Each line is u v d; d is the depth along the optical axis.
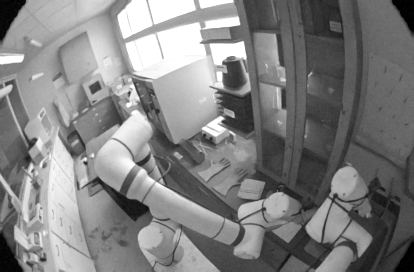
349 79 0.475
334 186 0.430
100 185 1.757
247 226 0.625
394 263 0.384
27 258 0.601
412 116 0.399
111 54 3.774
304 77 0.642
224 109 1.178
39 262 0.680
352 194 0.369
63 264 0.893
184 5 1.463
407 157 0.489
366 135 0.770
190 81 1.502
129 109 2.713
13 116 1.764
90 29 3.093
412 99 0.367
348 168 0.410
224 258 1.586
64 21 1.806
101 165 0.503
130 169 0.533
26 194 1.421
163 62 1.739
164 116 1.475
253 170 1.267
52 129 2.938
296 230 0.862
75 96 3.552
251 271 1.401
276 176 1.149
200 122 1.736
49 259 0.764
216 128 1.624
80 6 1.650
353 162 0.943
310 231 0.426
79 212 2.346
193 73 1.489
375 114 0.661
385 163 0.691
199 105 1.655
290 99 0.764
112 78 4.055
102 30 3.322
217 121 1.706
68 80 3.266
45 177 1.796
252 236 0.585
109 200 2.496
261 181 1.205
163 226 0.924
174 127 1.576
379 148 0.660
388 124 0.593
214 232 0.556
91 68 3.338
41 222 1.076
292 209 0.590
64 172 2.576
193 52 1.826
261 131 1.052
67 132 3.686
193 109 1.631
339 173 0.436
